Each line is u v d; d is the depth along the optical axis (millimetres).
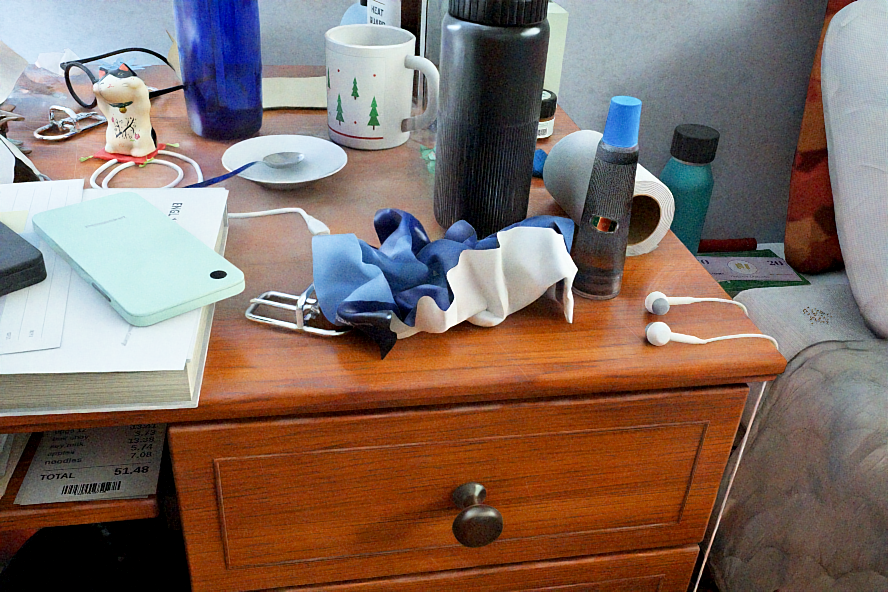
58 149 723
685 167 1077
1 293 456
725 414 534
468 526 499
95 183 667
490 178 582
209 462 480
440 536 547
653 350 507
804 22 1166
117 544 988
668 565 606
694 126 1089
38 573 943
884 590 790
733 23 1149
